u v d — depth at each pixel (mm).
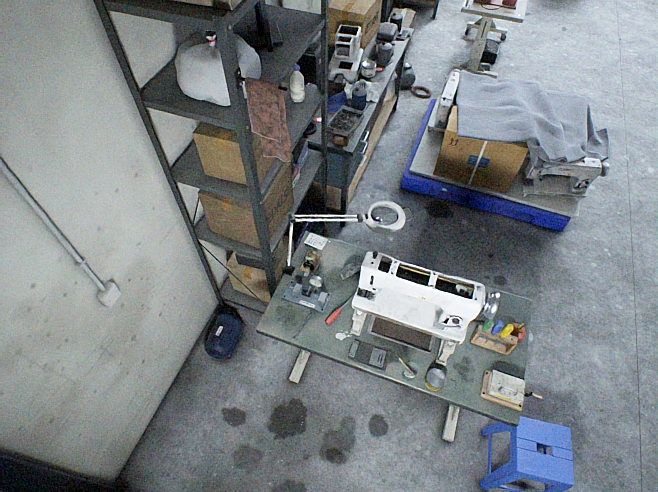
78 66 1333
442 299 1589
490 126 3029
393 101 3946
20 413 1521
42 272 1437
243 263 2568
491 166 3130
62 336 1614
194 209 2268
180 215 2155
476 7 3815
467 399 1798
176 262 2253
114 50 1418
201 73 1467
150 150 1786
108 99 1489
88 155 1479
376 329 1980
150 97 1581
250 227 2068
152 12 1247
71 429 1822
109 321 1860
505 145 2953
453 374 1860
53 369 1618
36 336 1492
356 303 1802
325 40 2000
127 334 2018
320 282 1992
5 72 1122
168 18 1244
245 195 1830
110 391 2020
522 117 3011
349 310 2042
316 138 2726
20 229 1308
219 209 2061
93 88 1413
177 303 2392
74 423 1830
